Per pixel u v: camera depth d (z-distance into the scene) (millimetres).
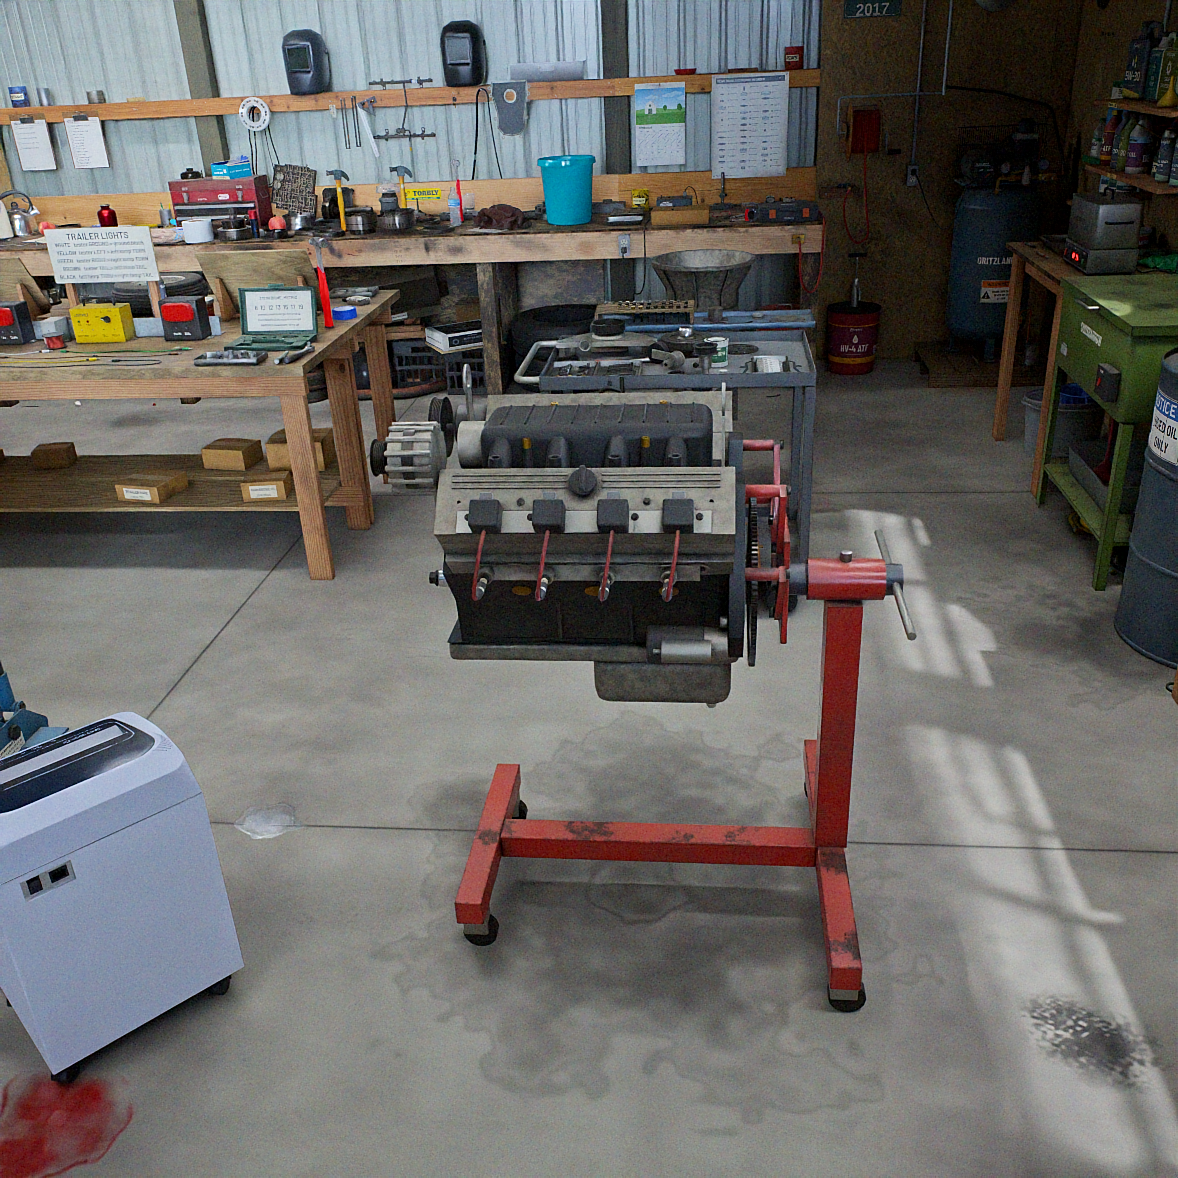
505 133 6442
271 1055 2246
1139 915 2482
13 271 4537
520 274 6885
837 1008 2273
